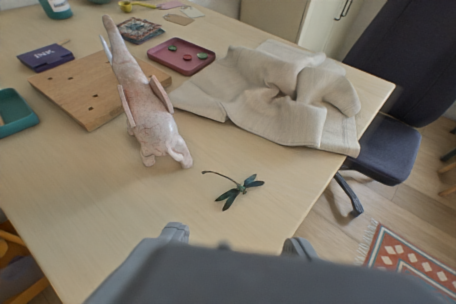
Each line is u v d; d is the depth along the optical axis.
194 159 0.350
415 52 0.899
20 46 0.518
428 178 1.429
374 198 1.316
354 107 0.418
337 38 1.700
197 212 0.297
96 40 0.558
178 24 0.640
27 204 0.290
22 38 0.539
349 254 1.111
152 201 0.303
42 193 0.300
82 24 0.605
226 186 0.324
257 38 0.614
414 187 1.380
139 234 0.275
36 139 0.356
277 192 0.322
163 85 0.445
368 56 0.962
